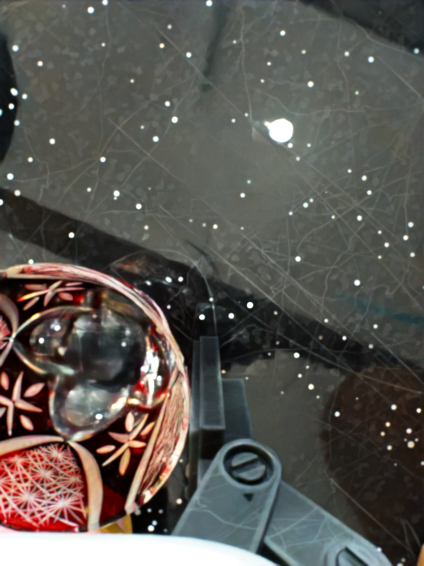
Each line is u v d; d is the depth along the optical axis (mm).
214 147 132
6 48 130
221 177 133
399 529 142
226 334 137
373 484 141
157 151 132
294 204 134
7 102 131
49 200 133
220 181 133
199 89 131
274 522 61
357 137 133
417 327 137
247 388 138
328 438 139
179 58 130
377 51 131
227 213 134
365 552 55
